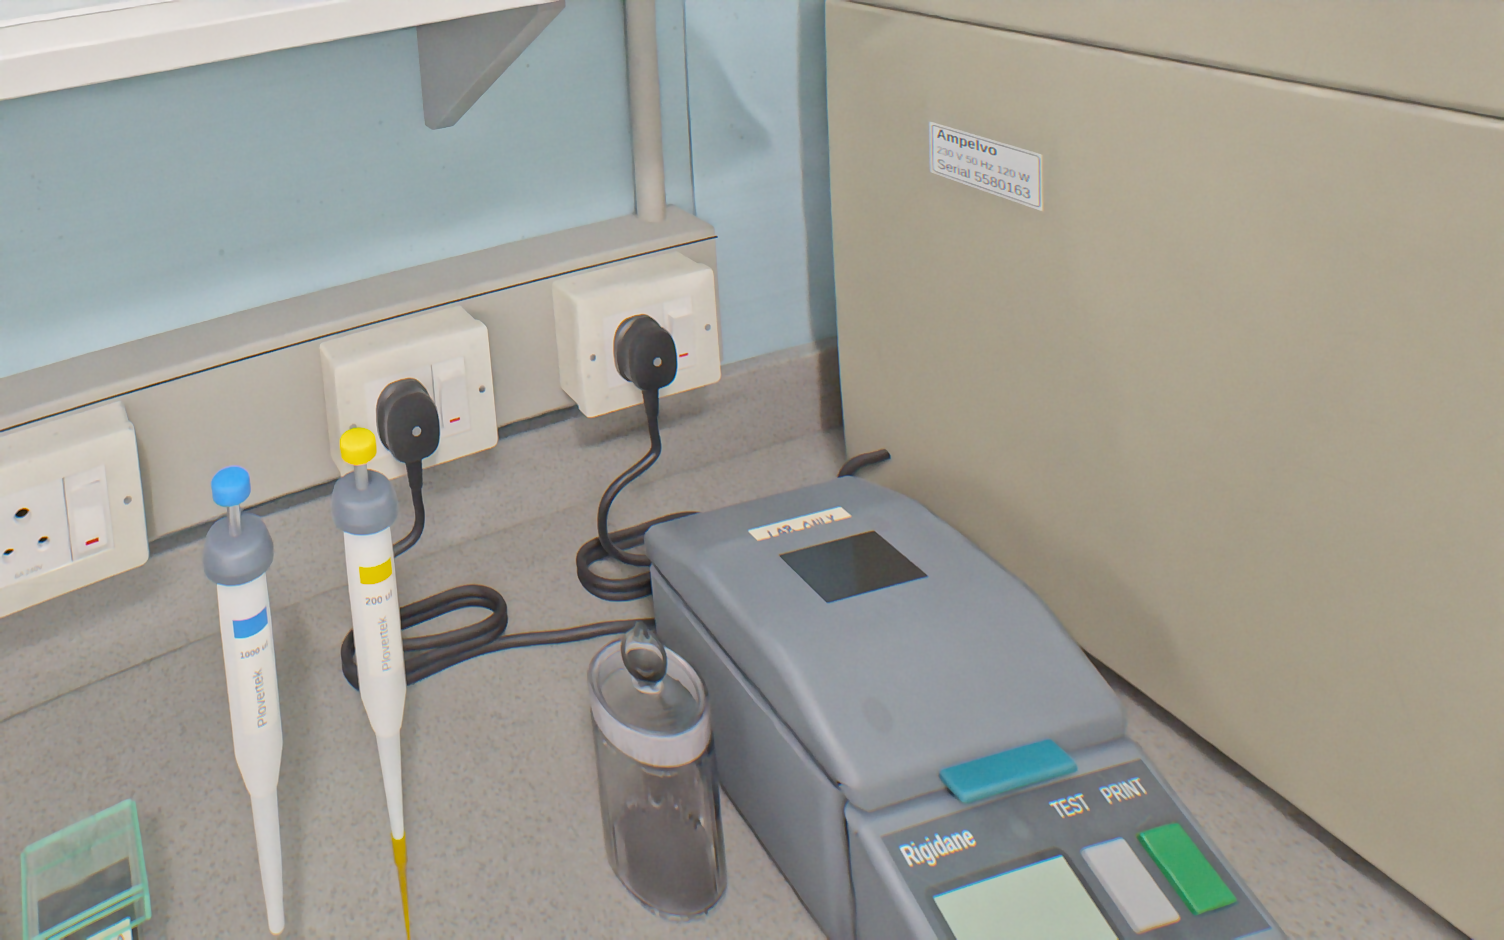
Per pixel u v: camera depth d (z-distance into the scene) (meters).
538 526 0.848
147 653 0.763
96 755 0.704
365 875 0.618
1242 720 0.629
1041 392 0.688
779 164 0.905
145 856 0.641
